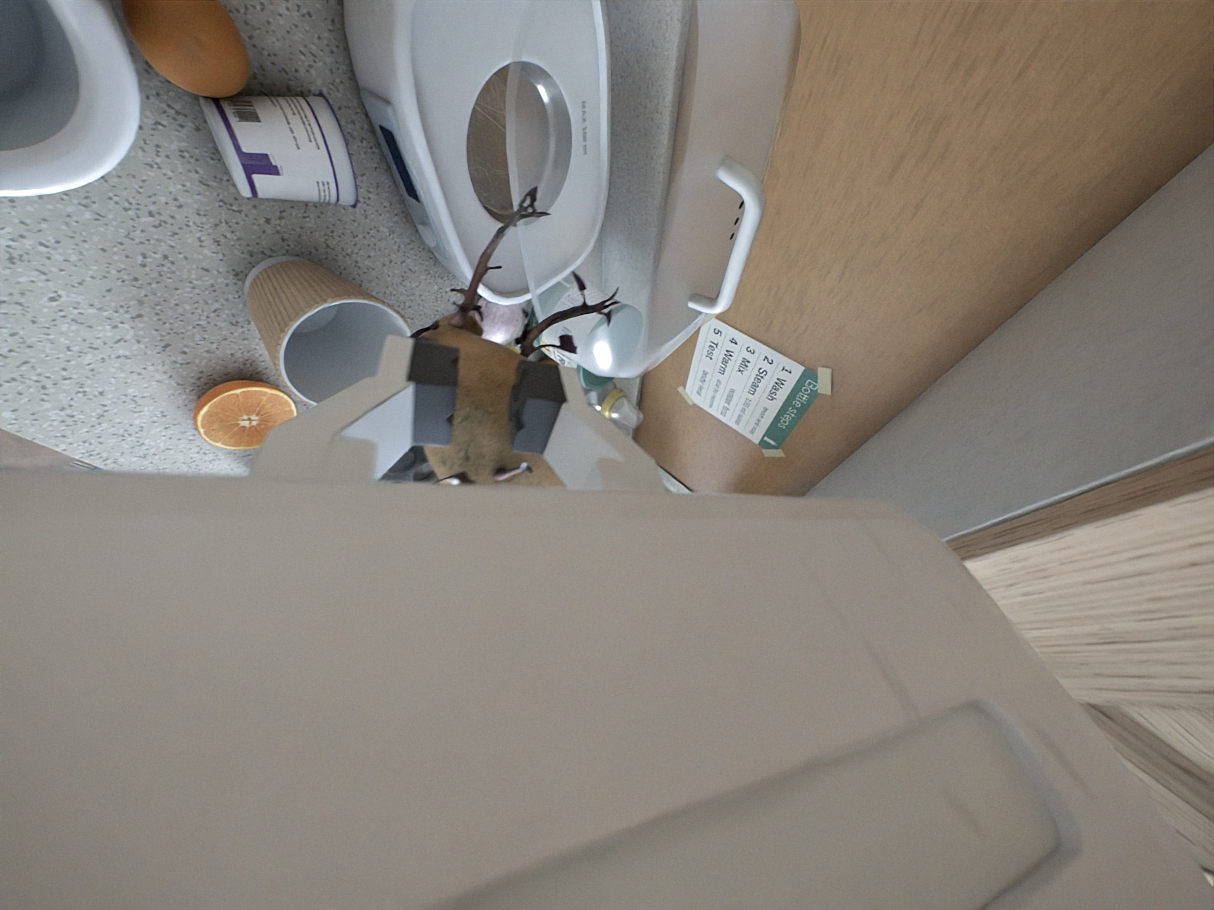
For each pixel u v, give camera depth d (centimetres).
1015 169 28.6
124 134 16.1
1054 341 22.4
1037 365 22.1
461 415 10.4
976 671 6.1
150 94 23.0
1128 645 12.8
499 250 39.0
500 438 10.5
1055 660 15.3
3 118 16.2
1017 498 15.1
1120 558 11.4
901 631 6.1
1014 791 5.2
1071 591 13.0
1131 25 22.2
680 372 71.8
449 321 11.5
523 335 12.3
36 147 15.0
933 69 28.3
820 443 58.8
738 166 23.0
